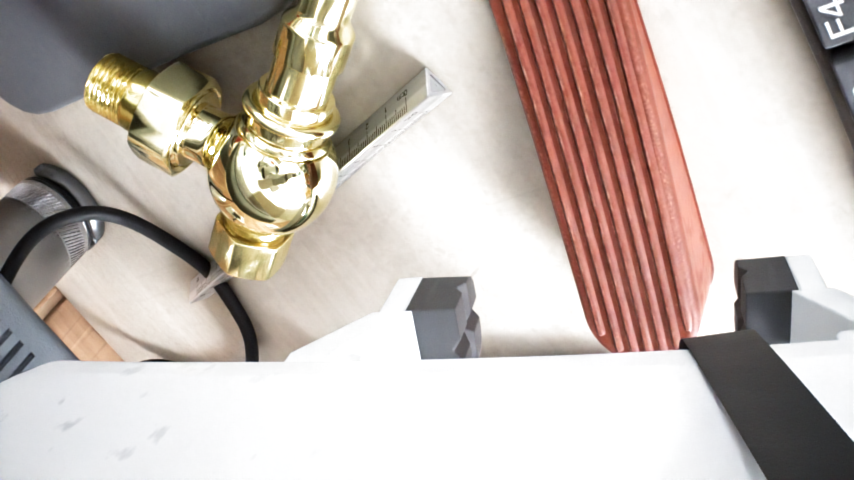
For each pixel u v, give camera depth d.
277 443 0.097
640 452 0.085
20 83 0.280
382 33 0.225
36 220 0.303
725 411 0.089
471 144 0.240
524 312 0.278
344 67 0.222
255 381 0.111
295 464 0.092
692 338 0.105
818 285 0.130
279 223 0.233
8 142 0.326
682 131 0.212
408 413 0.099
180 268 0.336
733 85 0.197
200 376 0.115
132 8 0.237
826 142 0.197
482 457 0.089
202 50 0.253
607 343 0.236
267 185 0.225
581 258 0.226
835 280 0.223
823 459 0.069
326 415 0.101
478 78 0.224
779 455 0.071
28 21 0.257
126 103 0.235
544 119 0.211
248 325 0.335
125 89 0.235
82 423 0.106
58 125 0.305
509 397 0.099
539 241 0.255
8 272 0.261
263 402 0.106
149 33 0.241
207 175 0.235
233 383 0.112
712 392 0.093
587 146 0.210
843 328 0.119
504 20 0.204
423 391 0.103
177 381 0.114
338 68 0.218
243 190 0.226
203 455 0.096
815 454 0.070
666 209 0.208
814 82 0.188
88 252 0.357
